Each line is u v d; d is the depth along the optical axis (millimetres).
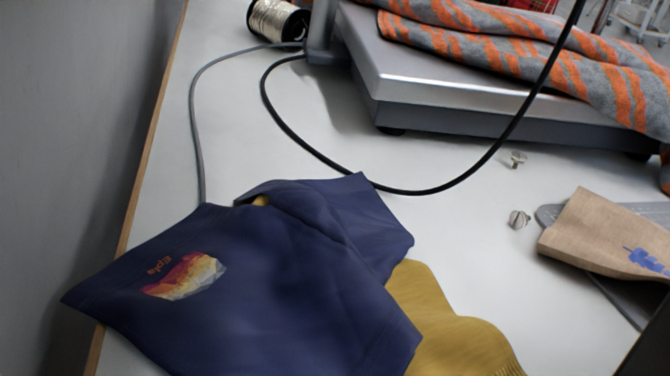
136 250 356
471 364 322
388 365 301
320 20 637
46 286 312
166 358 292
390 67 525
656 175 607
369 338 310
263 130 529
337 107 604
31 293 285
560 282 414
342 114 591
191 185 433
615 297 403
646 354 284
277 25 693
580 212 472
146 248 359
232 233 368
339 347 313
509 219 467
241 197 418
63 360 364
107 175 478
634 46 641
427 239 429
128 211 393
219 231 376
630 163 622
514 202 501
